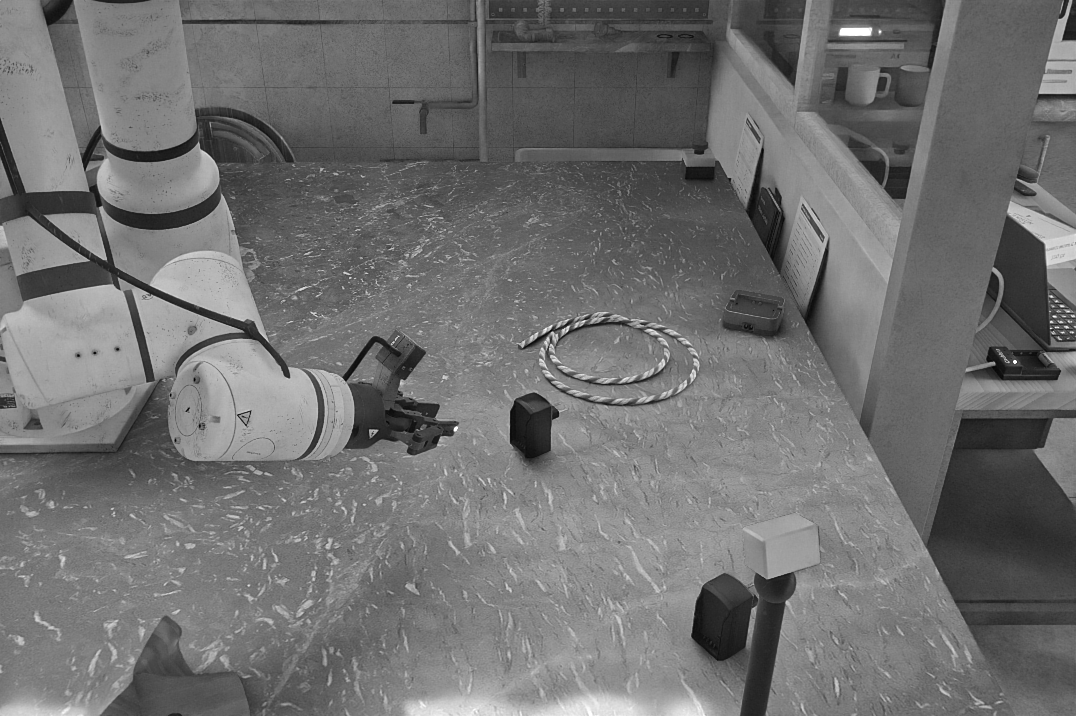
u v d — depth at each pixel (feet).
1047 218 7.103
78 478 4.252
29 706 3.201
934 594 3.653
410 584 3.693
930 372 5.098
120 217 4.209
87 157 4.521
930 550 7.022
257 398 3.139
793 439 4.517
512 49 9.492
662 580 3.714
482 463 4.352
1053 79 8.561
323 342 5.292
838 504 4.109
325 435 3.347
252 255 6.268
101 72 3.814
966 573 6.818
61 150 3.145
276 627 3.503
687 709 3.196
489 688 3.269
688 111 10.376
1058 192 8.844
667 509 4.078
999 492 7.600
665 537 3.926
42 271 3.107
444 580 3.712
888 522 4.009
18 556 3.822
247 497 4.141
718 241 6.476
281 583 3.696
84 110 10.326
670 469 4.317
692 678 3.307
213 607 3.587
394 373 3.562
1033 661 6.886
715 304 5.690
